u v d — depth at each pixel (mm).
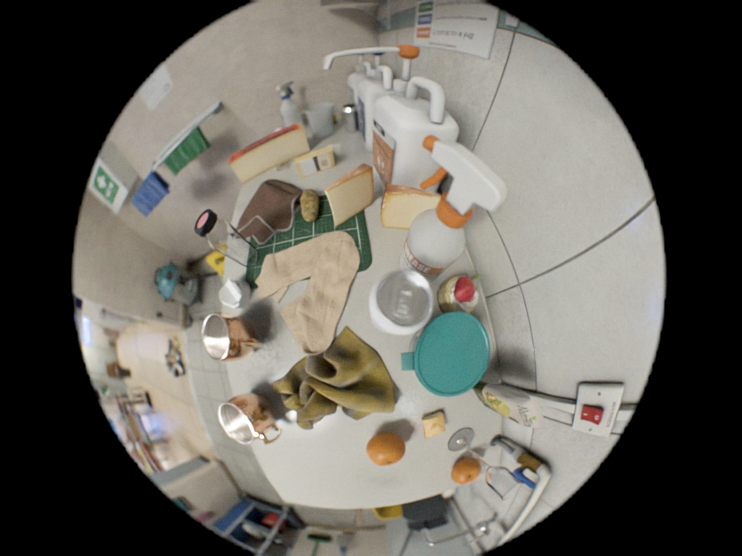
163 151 273
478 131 191
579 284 98
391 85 242
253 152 370
